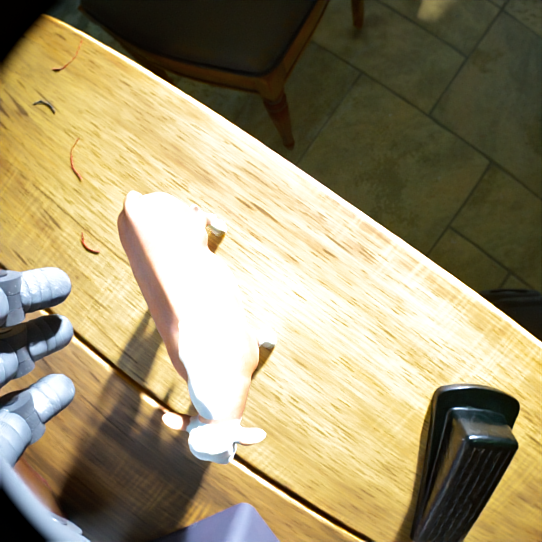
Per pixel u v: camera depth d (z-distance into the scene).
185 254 0.135
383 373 0.198
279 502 0.207
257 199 0.198
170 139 0.200
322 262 0.197
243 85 0.569
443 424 0.190
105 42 0.968
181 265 0.134
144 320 0.206
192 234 0.142
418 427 0.198
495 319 0.192
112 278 0.206
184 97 0.198
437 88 0.912
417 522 0.195
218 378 0.129
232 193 0.199
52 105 0.204
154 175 0.201
